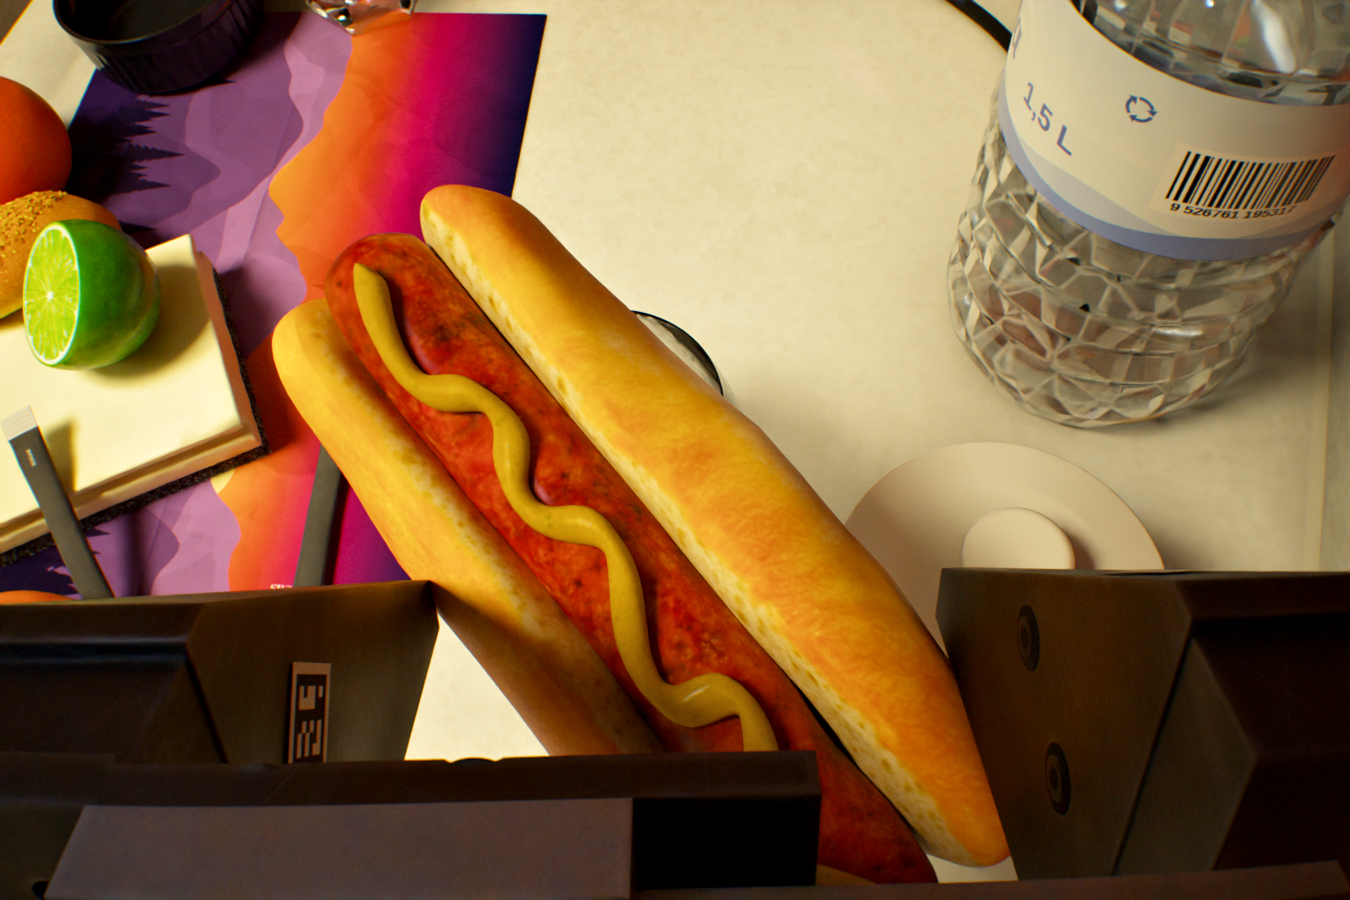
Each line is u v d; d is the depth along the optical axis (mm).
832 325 419
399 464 184
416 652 178
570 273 192
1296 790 87
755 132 462
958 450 298
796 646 172
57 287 373
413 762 82
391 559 390
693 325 424
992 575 158
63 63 513
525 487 178
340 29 505
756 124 464
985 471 291
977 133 453
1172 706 101
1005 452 296
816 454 396
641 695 178
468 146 469
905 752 168
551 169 462
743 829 81
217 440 395
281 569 391
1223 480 381
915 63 472
